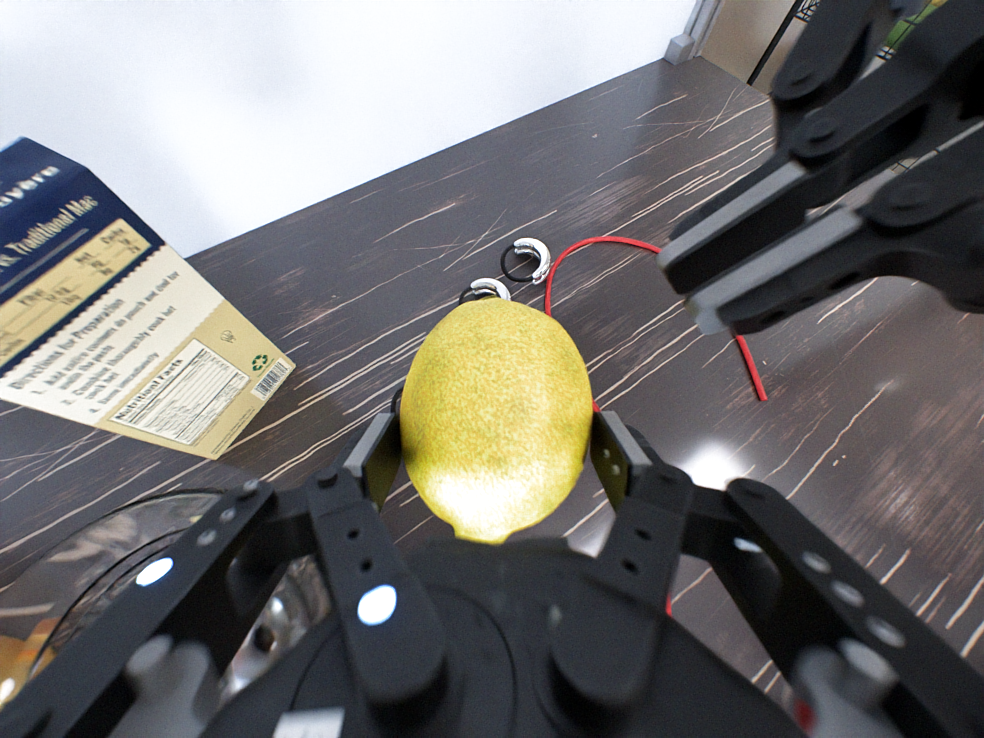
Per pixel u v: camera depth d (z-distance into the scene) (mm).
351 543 70
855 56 101
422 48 380
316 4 308
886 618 59
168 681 57
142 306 205
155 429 245
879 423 339
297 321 371
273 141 366
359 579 62
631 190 464
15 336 165
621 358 362
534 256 404
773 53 1048
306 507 94
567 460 120
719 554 91
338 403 336
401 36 361
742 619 271
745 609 83
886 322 387
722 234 99
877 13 92
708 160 492
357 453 111
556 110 531
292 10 302
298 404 334
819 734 51
